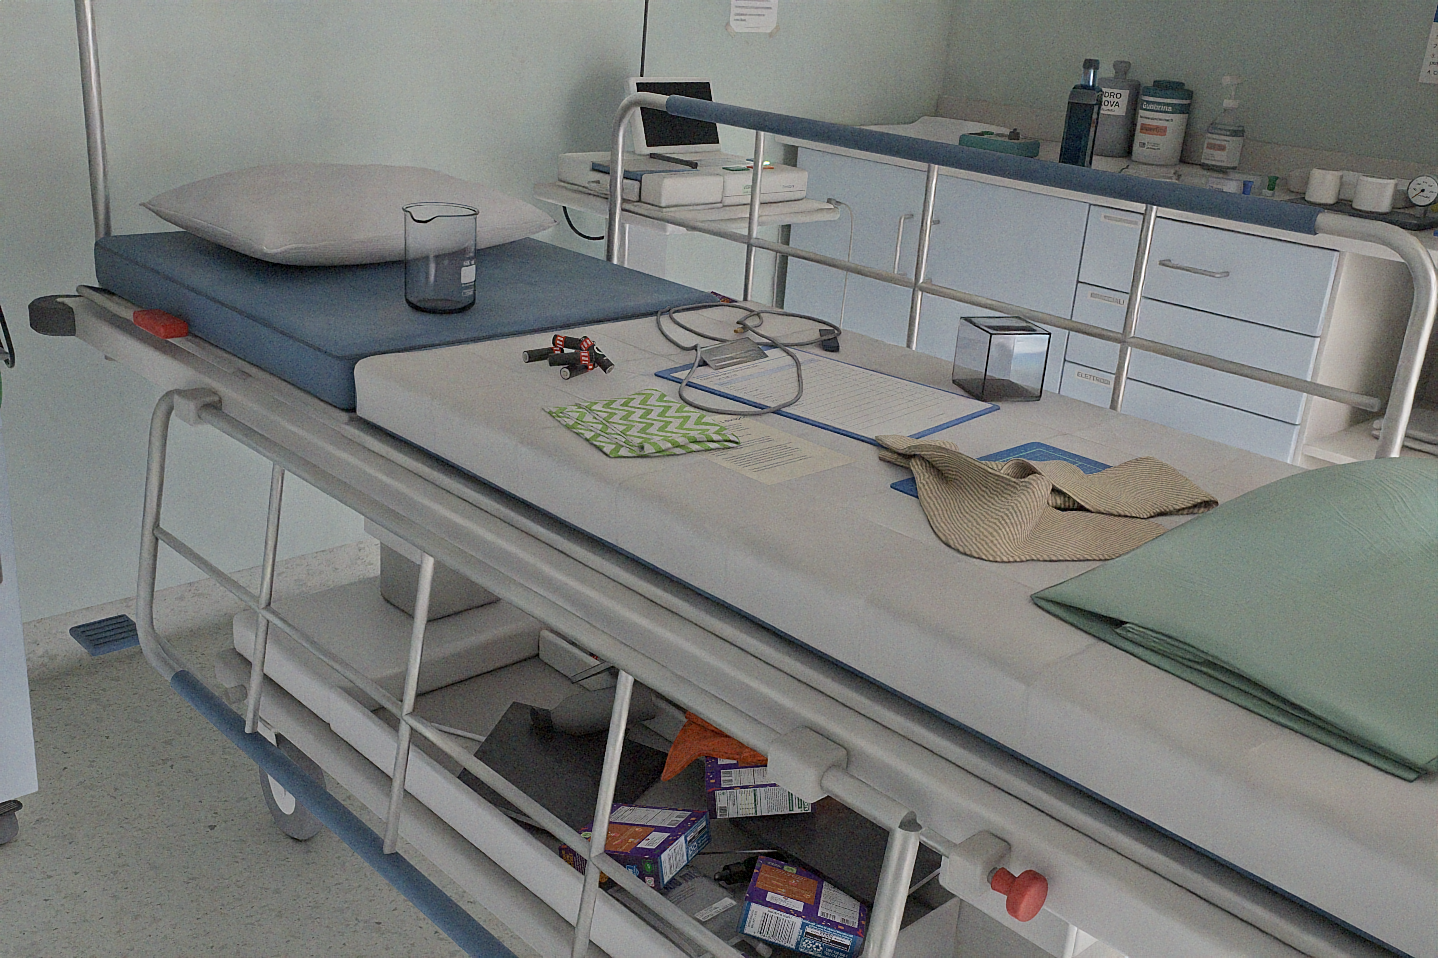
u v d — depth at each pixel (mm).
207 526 2687
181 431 2595
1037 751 1010
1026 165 1710
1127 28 3375
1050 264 2944
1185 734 932
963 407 1585
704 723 1884
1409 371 1440
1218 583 1119
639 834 1648
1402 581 1152
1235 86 3125
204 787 2249
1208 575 1131
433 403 1495
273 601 2830
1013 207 2983
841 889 1599
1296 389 1530
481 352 1666
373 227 1990
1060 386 2990
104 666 2583
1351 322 2635
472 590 2137
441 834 1727
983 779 1045
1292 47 3110
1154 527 1272
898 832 1027
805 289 3451
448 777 1725
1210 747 919
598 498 1321
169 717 2436
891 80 3637
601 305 1930
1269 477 1442
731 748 1787
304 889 2031
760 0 3246
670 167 2649
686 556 1248
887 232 3237
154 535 1901
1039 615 1092
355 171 2123
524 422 1429
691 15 3124
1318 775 895
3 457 1888
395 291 1918
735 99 3287
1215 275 2651
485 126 2845
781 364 1699
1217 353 2717
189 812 2185
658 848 1604
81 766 2282
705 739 1872
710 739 1817
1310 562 1150
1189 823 931
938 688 1066
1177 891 936
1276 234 2568
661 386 1591
